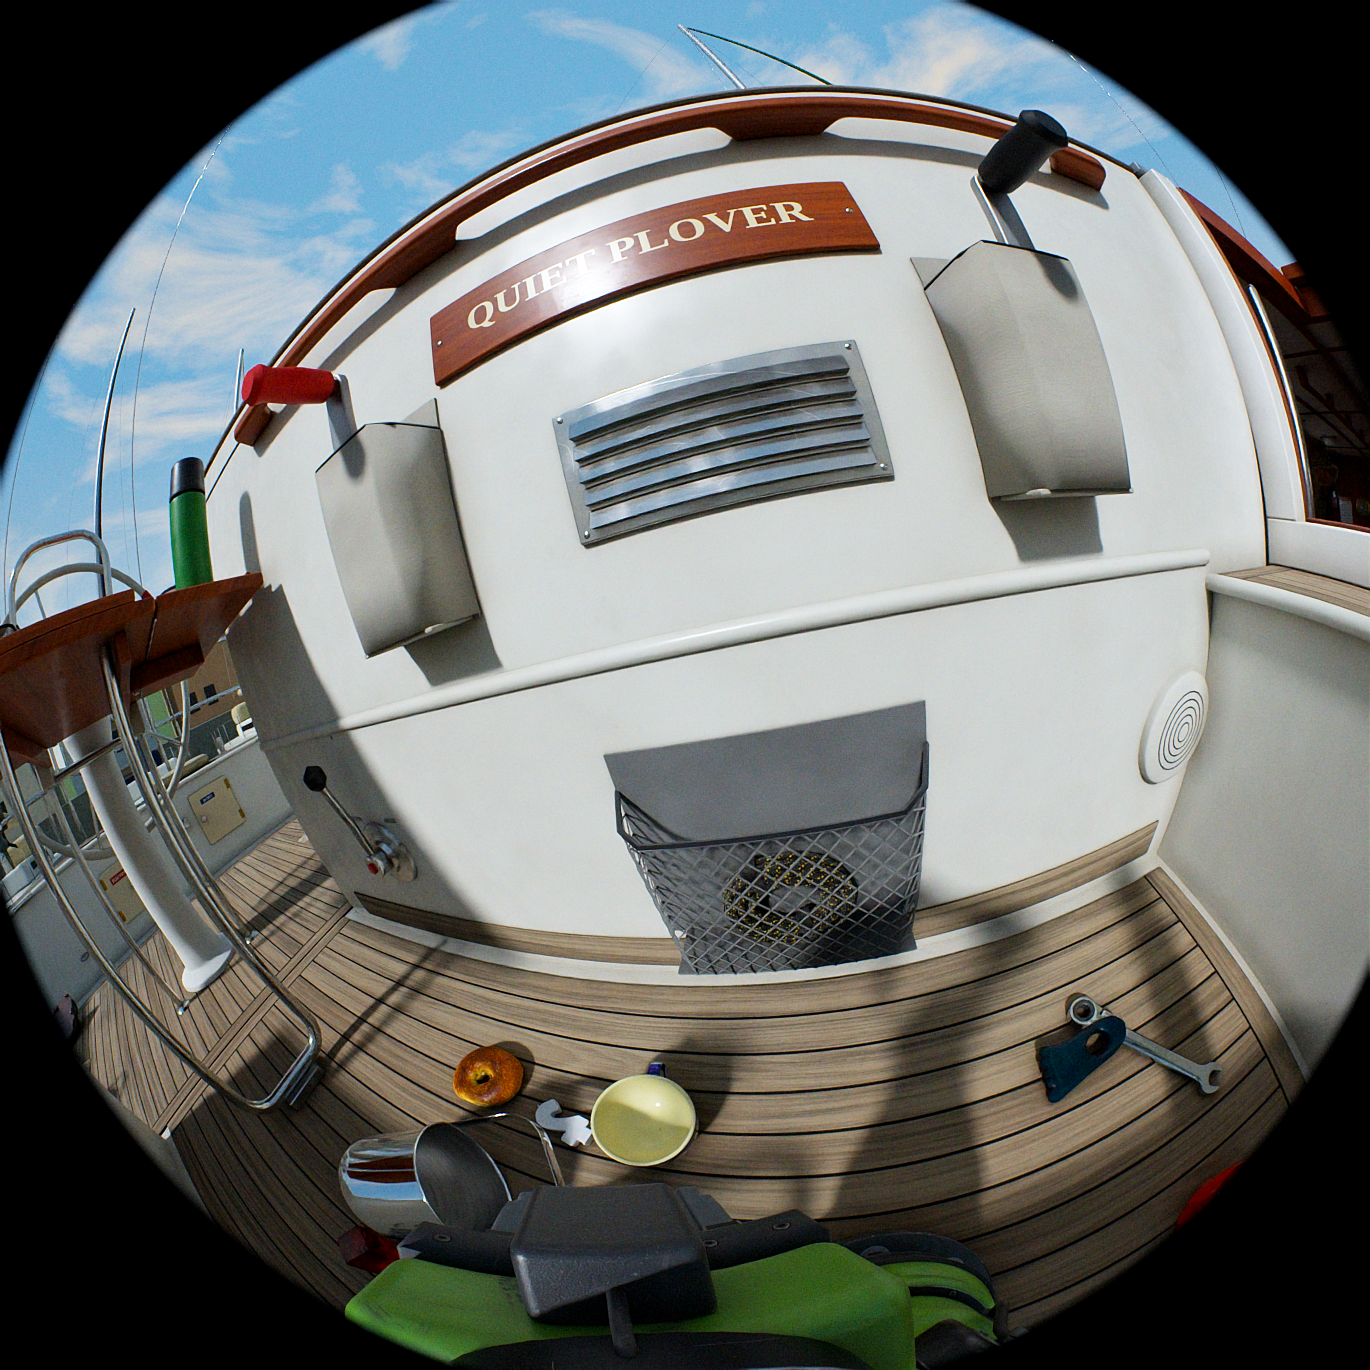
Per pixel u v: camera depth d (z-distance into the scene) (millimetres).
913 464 266
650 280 234
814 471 269
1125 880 334
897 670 320
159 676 277
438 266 235
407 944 565
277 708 478
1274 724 130
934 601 292
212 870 780
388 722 424
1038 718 311
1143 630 260
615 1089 278
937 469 263
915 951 416
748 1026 379
